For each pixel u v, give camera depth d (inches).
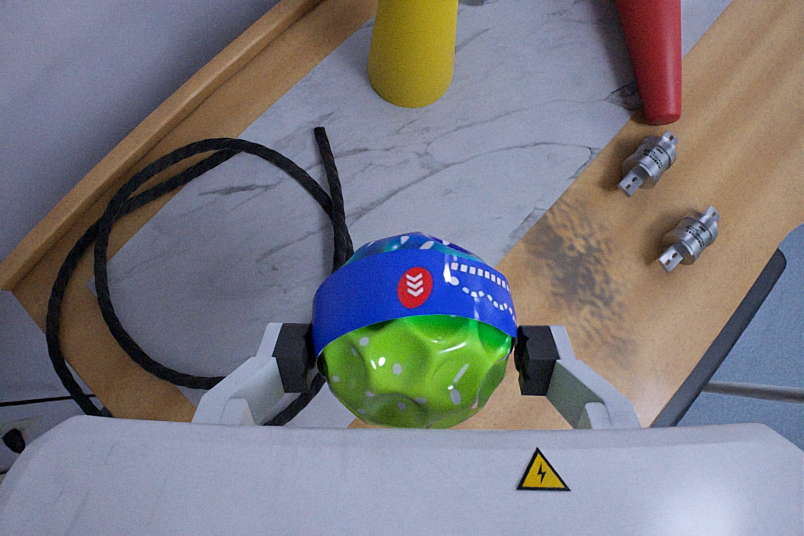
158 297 12.83
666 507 3.71
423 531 3.65
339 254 12.67
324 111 13.92
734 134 14.66
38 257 12.64
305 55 14.22
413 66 12.25
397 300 5.15
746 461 3.98
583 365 5.45
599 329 13.41
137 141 12.92
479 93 14.27
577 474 4.00
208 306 12.87
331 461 4.15
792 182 14.53
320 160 13.68
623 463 4.06
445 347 5.12
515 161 14.00
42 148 18.05
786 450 4.03
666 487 3.85
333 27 14.42
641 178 13.46
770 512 3.58
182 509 3.78
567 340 5.79
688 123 14.60
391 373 5.29
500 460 4.13
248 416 5.09
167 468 4.07
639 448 4.17
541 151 14.09
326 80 14.07
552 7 14.91
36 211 20.24
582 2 15.02
